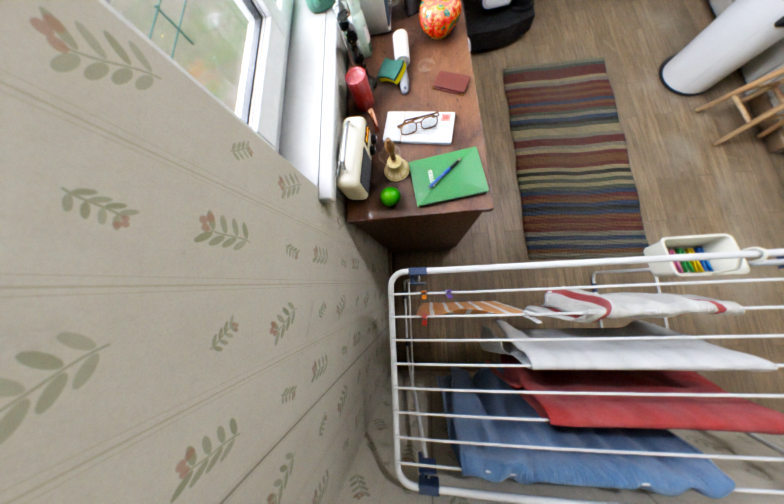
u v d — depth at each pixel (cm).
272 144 52.3
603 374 61.9
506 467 45.1
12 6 12.5
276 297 36.5
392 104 72.6
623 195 128.4
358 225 78.2
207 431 23.2
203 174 25.1
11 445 11.7
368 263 96.0
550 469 44.1
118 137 17.6
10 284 12.2
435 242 118.1
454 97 68.6
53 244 13.9
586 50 149.0
